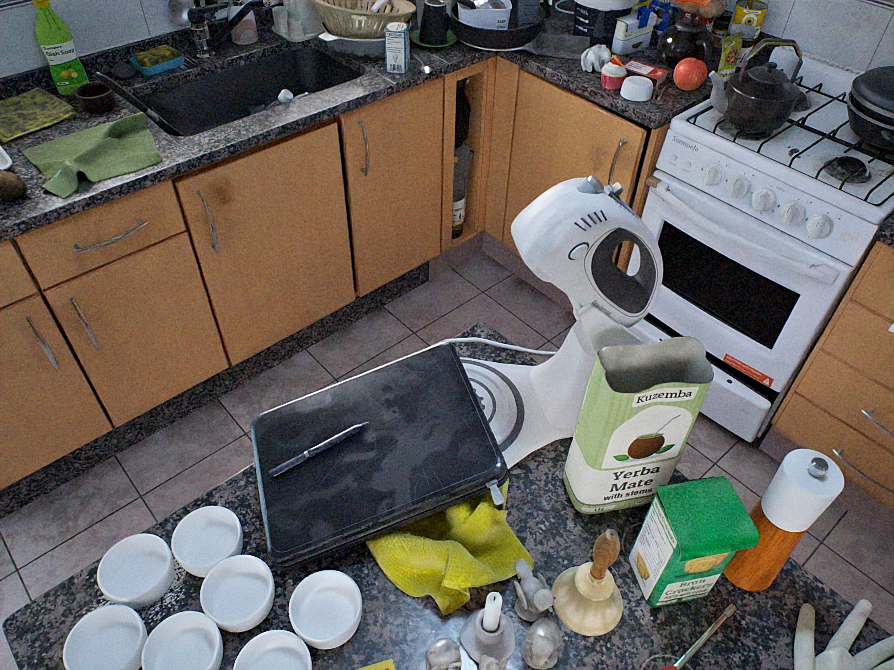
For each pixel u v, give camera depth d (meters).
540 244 0.725
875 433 1.654
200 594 0.757
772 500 0.714
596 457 0.788
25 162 1.519
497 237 2.469
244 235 1.787
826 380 1.689
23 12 1.659
